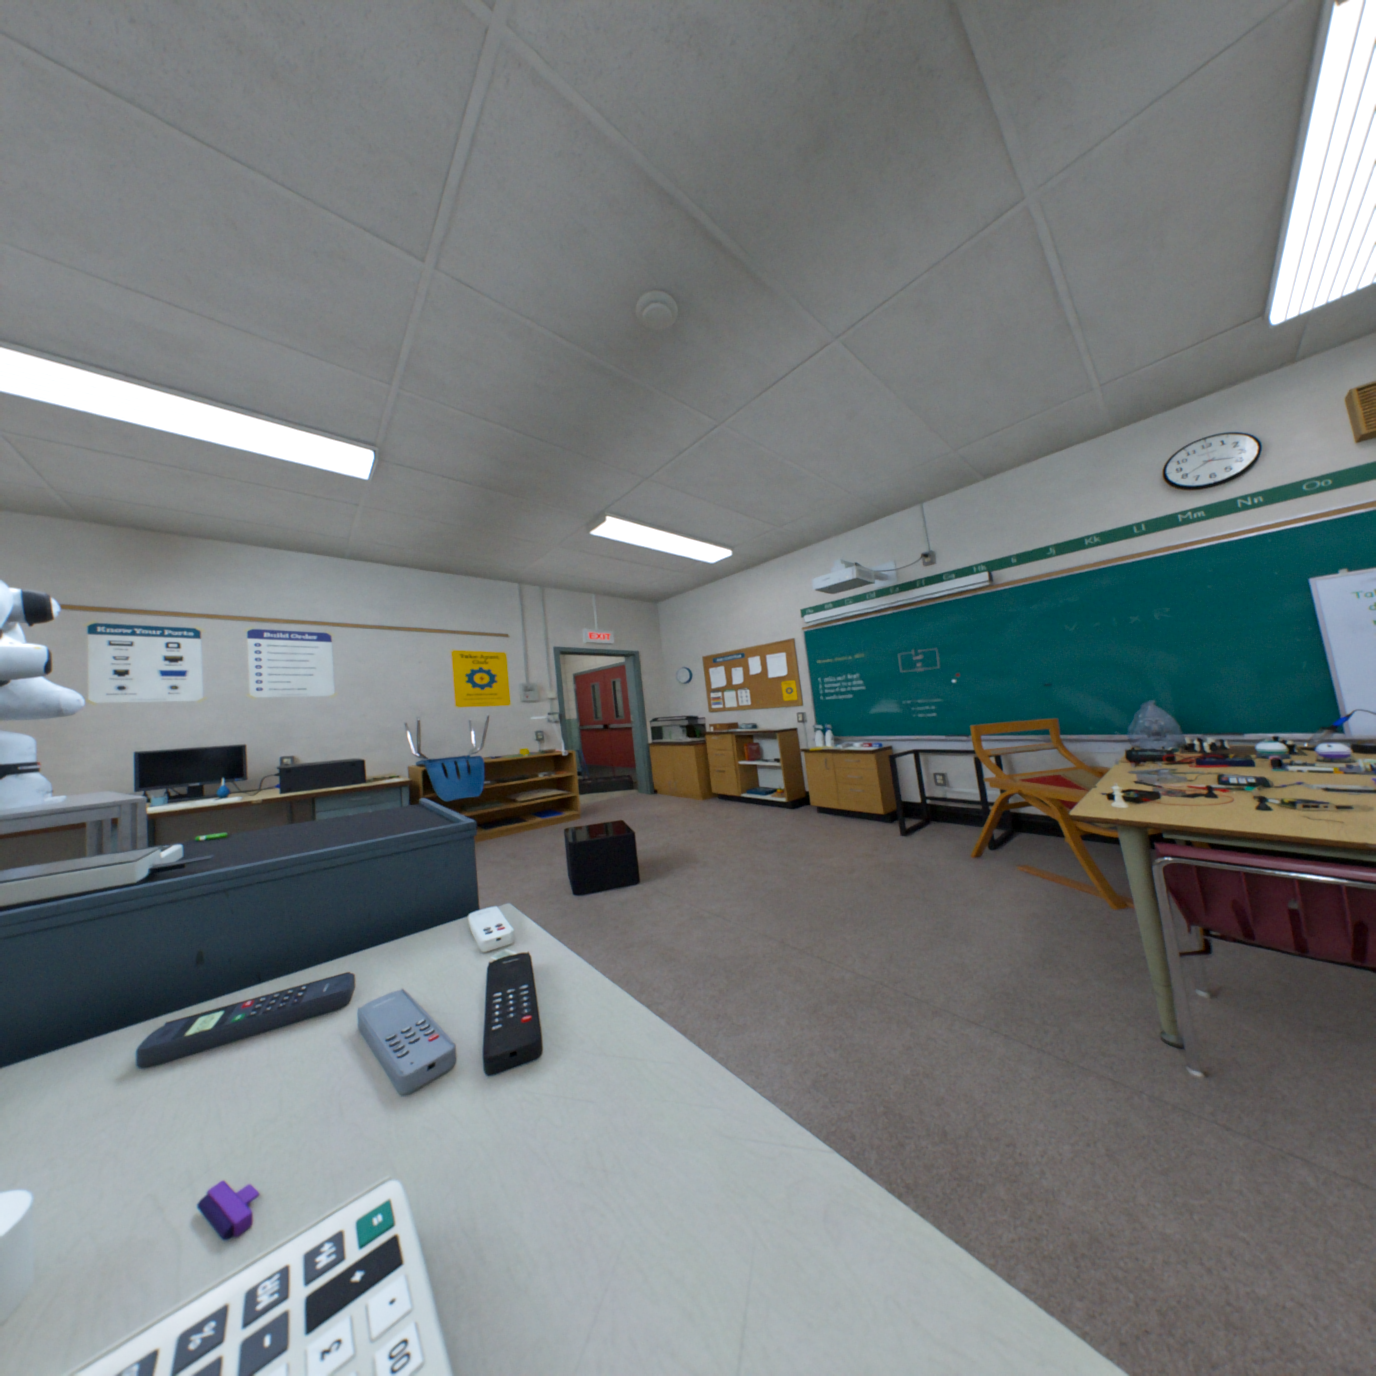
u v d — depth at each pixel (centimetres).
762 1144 30.3
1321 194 122.8
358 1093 36.9
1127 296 158.0
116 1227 27.8
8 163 102.8
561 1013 45.3
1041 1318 21.0
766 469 256.6
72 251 121.7
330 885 64.9
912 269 142.8
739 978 145.3
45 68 88.8
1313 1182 76.4
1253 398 205.8
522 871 265.4
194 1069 40.9
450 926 67.0
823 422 217.0
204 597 291.8
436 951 59.7
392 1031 41.7
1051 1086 98.2
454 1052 39.2
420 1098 36.0
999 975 137.9
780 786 413.3
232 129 99.8
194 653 285.3
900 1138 88.8
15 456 202.4
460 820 80.9
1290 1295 62.7
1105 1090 96.3
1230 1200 74.5
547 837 340.3
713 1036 120.1
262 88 93.8
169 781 256.2
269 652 308.7
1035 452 257.7
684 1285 23.1
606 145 106.9
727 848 283.4
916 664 319.4
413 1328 19.7
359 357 162.1
